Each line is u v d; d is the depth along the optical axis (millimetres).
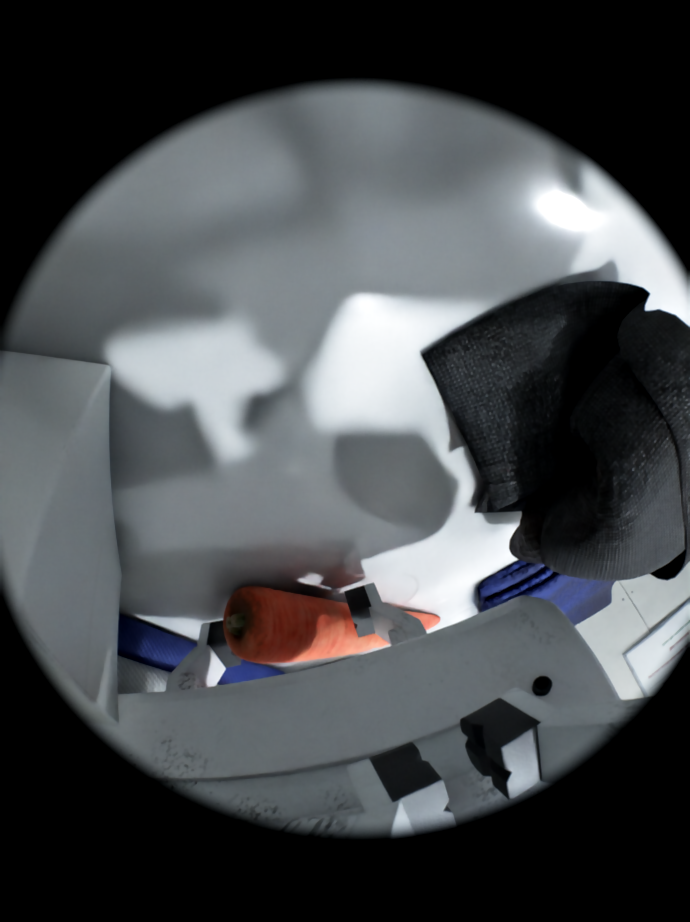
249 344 77
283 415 94
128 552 111
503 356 91
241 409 88
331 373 89
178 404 82
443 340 92
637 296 84
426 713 83
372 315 81
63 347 61
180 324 69
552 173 63
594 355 103
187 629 162
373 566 164
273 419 94
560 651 89
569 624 98
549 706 52
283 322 76
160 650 143
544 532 105
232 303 70
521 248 77
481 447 107
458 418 106
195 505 106
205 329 72
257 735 83
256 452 99
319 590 166
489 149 57
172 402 81
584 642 89
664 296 100
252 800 64
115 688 80
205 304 68
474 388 97
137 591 128
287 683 102
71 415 52
